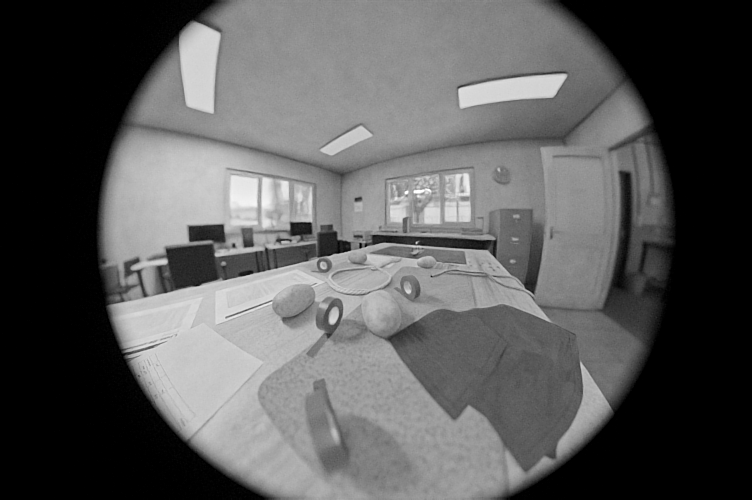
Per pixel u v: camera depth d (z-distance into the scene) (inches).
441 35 20.65
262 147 73.67
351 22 17.59
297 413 2.73
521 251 55.41
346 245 140.27
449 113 56.54
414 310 10.34
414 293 11.21
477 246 87.26
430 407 3.31
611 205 23.87
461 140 80.08
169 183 31.62
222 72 18.70
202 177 47.21
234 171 64.70
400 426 2.71
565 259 38.92
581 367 2.44
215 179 54.19
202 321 5.47
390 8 14.36
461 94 42.14
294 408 2.88
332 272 18.53
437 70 33.58
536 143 57.76
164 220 31.37
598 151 24.08
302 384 3.98
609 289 34.09
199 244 28.02
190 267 25.13
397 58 30.15
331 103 50.09
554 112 34.25
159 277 27.99
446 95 45.20
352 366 5.35
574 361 2.86
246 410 2.19
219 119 37.23
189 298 7.10
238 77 23.51
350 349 6.45
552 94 26.05
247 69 22.36
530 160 62.12
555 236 41.32
